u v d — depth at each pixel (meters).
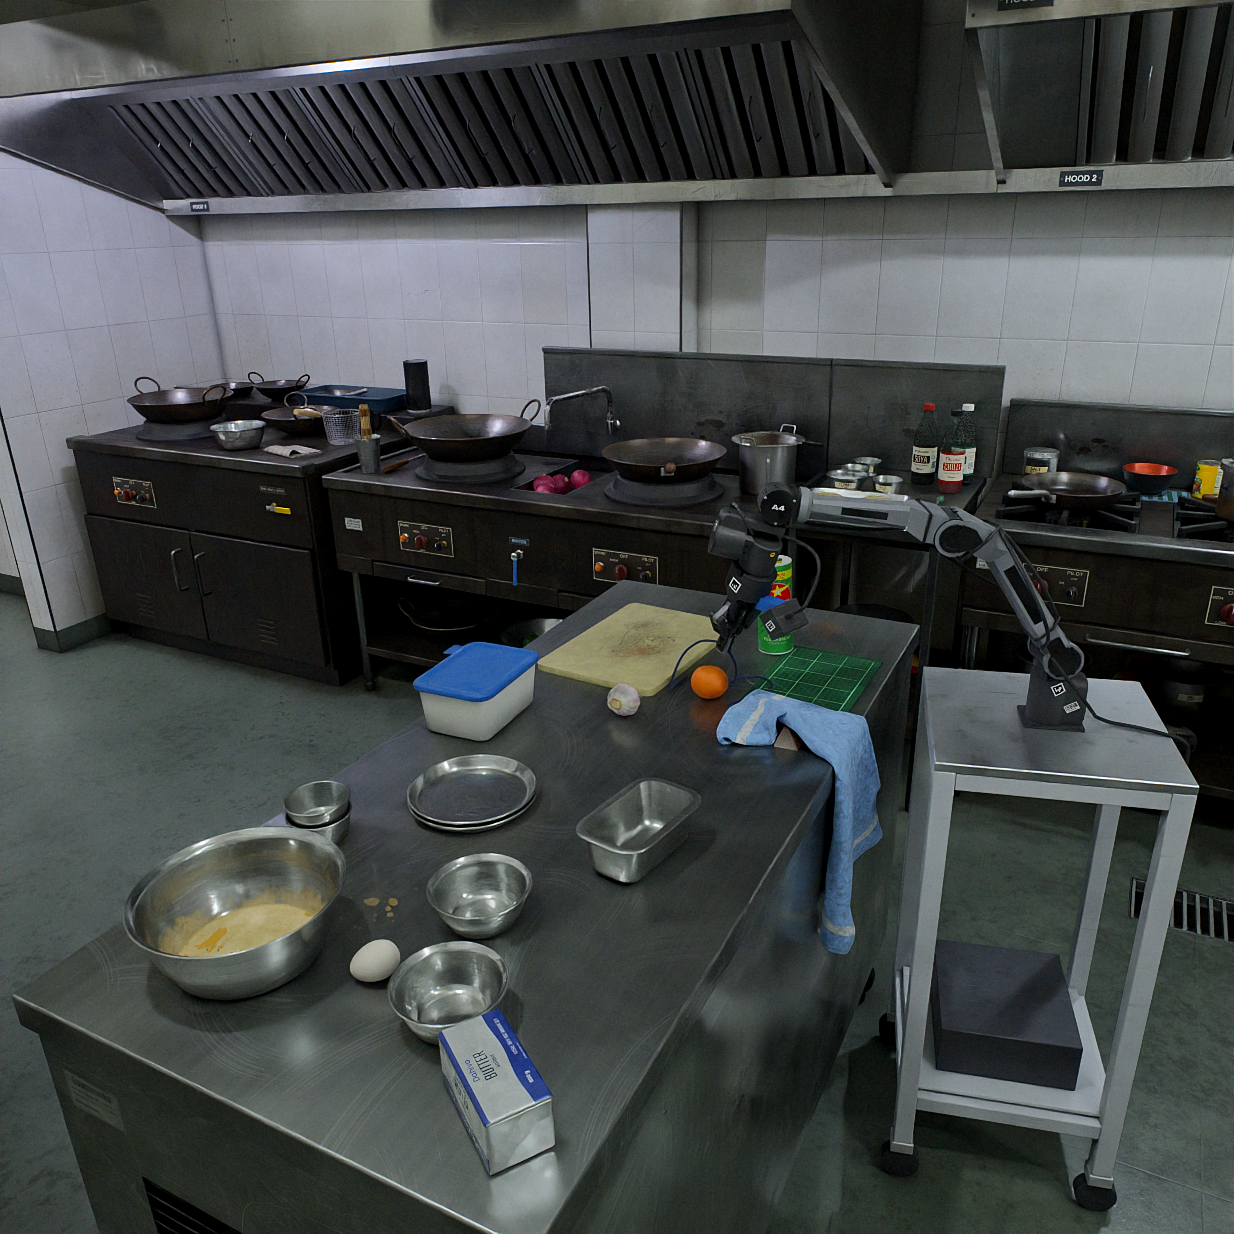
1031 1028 1.811
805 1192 1.873
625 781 1.502
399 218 4.094
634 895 1.250
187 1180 1.086
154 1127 1.078
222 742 3.539
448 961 1.100
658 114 3.107
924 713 1.891
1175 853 1.530
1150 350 3.045
